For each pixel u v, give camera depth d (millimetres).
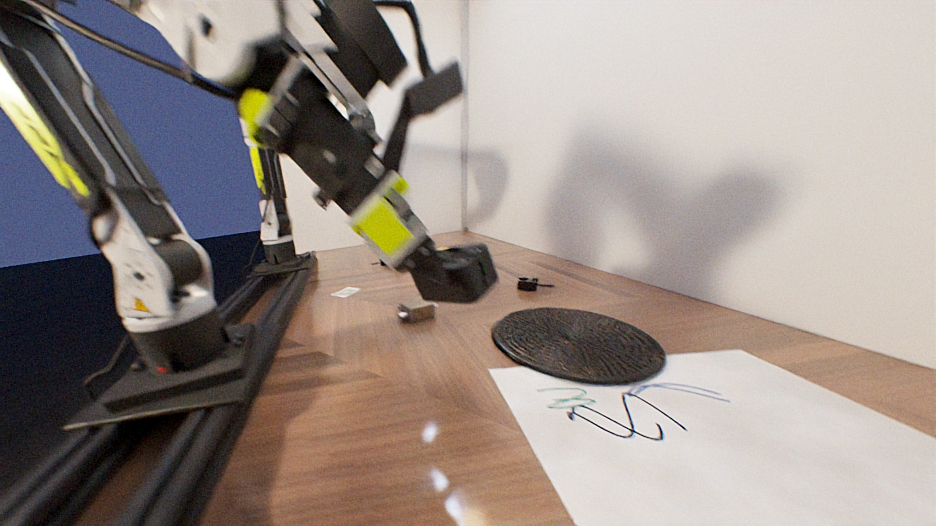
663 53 449
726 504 192
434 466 245
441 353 405
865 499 185
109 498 257
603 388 303
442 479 234
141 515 200
